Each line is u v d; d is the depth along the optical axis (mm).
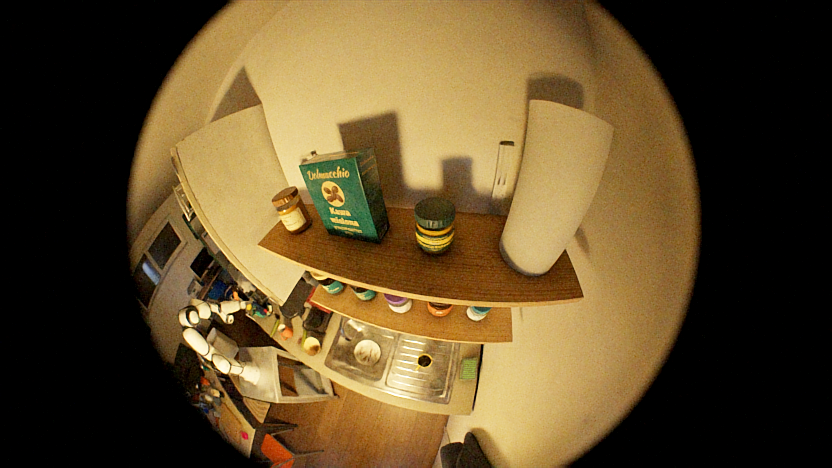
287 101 254
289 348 694
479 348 713
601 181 157
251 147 273
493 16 92
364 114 268
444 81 203
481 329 405
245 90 213
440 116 246
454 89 209
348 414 774
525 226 178
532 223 166
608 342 74
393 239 297
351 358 826
